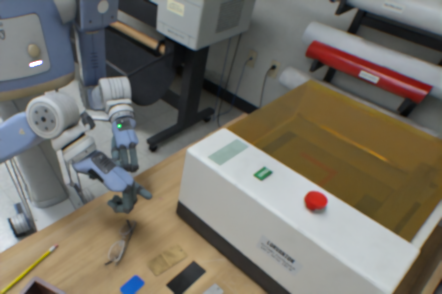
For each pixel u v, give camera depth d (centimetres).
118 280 65.6
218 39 171.7
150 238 72.6
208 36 164.8
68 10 75.8
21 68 78.8
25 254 68.5
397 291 66.9
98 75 98.4
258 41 223.2
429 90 142.3
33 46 77.0
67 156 54.4
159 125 246.0
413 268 70.7
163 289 64.8
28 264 67.0
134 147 70.5
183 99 213.0
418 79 152.4
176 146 230.8
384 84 152.5
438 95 150.7
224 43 244.5
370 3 140.5
